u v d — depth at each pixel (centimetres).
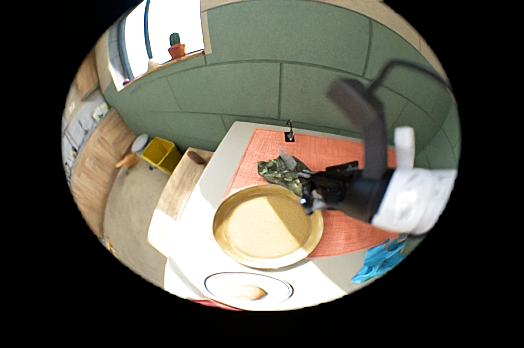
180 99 49.6
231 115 51.7
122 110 78.6
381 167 6.7
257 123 52.2
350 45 17.7
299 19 16.0
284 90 36.8
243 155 37.1
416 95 15.4
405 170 5.2
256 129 45.2
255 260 14.2
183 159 69.7
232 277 9.4
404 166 5.5
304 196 13.9
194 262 11.9
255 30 21.5
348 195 9.1
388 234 10.3
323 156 35.4
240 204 25.6
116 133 90.8
